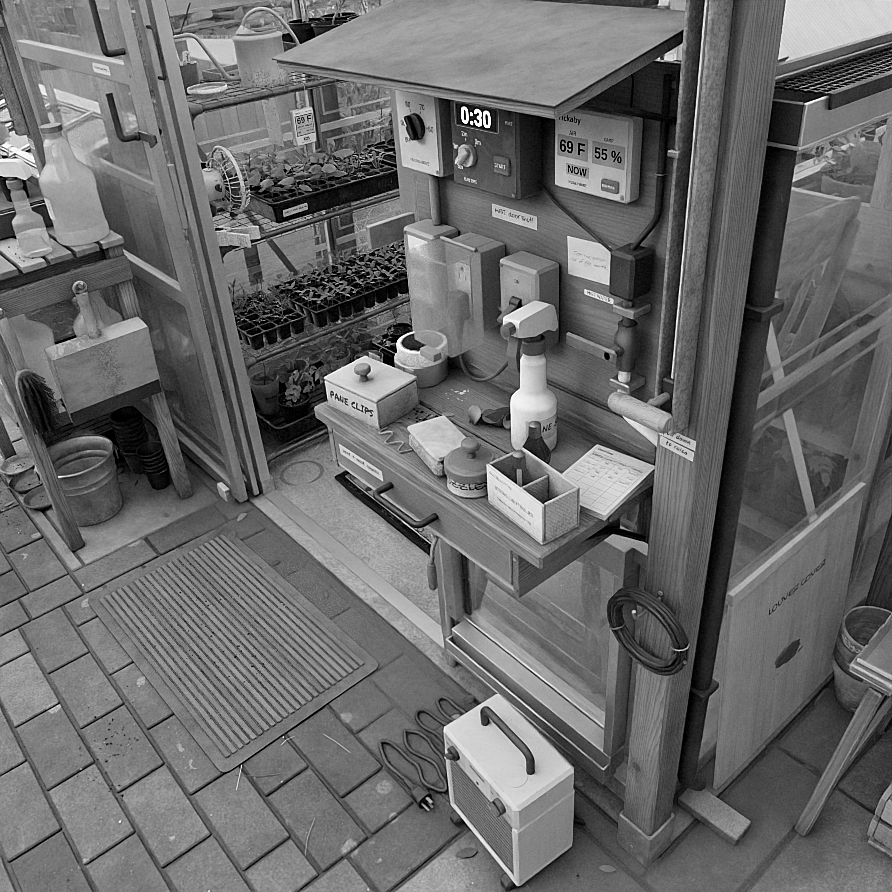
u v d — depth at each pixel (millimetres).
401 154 1182
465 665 1714
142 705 1822
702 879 1429
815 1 884
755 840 1480
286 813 1587
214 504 2409
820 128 814
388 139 2542
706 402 937
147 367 2142
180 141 1886
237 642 1949
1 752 1741
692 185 810
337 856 1509
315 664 1879
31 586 2169
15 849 1555
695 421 955
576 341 1039
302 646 1928
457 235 1220
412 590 2066
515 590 1054
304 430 2596
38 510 2443
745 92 759
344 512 2340
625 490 1056
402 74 882
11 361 1971
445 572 1695
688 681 1236
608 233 1005
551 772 1343
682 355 896
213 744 1721
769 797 1546
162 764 1698
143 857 1528
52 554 2272
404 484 1173
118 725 1781
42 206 2082
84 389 2056
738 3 722
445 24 983
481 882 1453
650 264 962
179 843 1547
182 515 2381
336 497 2400
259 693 1825
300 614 2012
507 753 1378
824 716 1684
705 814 1505
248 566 2168
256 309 2502
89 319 2007
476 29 941
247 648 1936
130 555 2246
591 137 935
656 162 911
